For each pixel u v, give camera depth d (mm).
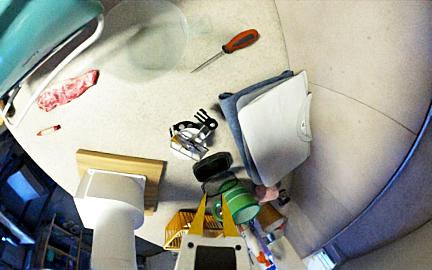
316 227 528
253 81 290
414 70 56
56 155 210
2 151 437
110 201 216
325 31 155
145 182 313
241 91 256
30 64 67
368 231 233
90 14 76
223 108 263
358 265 218
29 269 504
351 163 246
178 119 282
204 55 231
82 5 57
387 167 153
